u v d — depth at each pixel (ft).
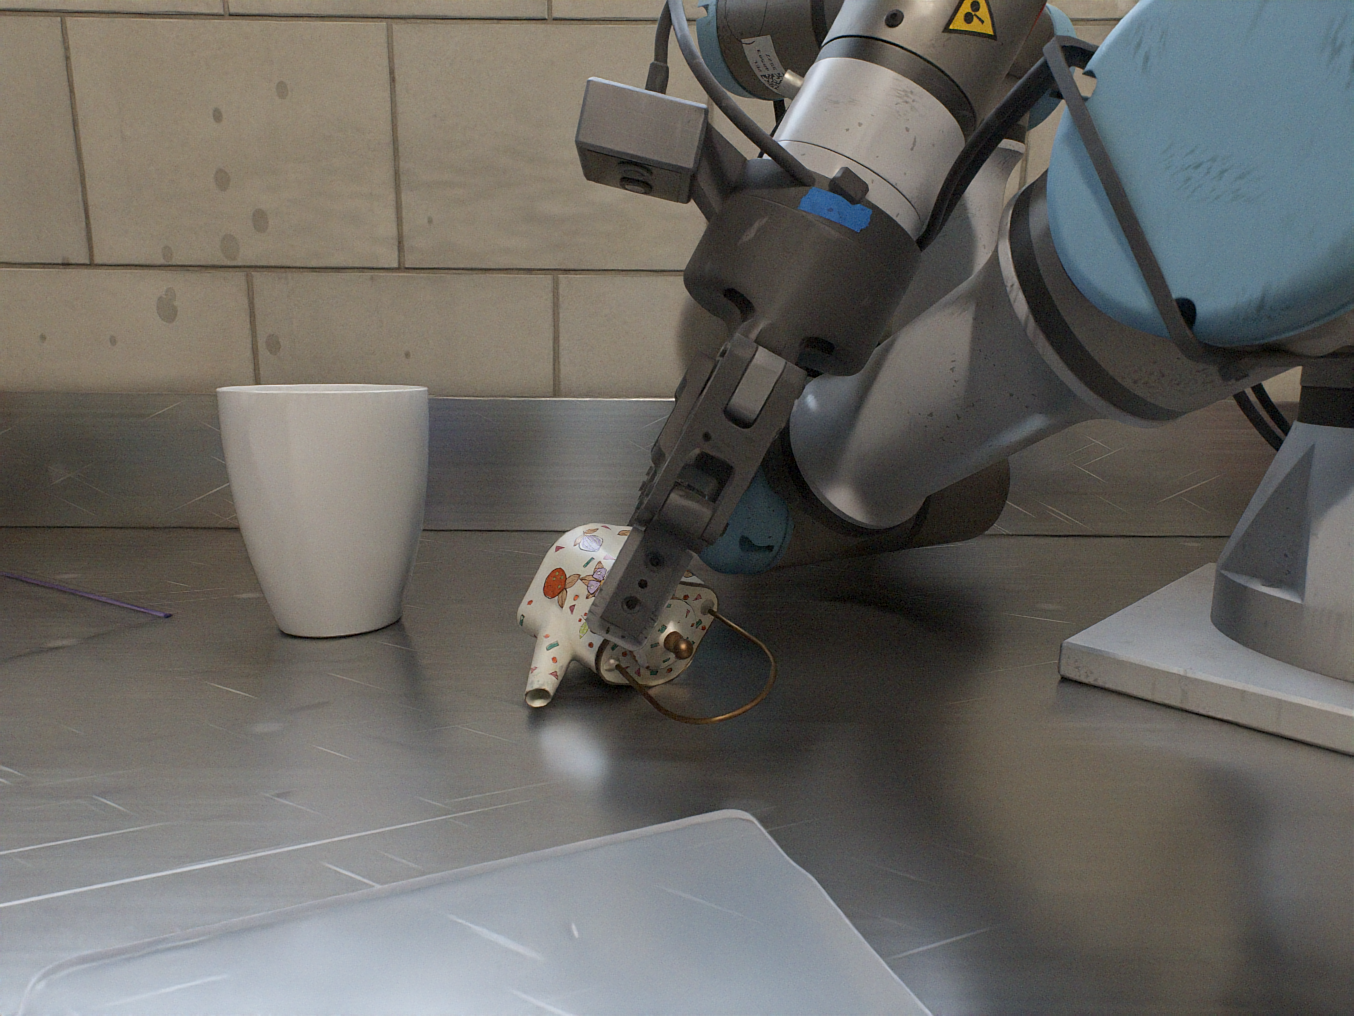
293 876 0.640
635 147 0.940
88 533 1.828
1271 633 0.985
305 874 0.642
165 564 1.567
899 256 0.940
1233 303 0.645
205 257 1.828
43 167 1.799
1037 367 0.865
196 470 1.861
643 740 0.865
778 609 1.315
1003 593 1.415
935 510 1.415
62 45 1.760
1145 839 0.698
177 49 1.757
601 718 0.917
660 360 1.859
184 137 1.786
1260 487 1.080
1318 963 0.559
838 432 1.137
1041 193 0.834
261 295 1.842
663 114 0.938
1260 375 0.782
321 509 1.095
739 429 0.820
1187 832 0.709
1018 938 0.578
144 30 1.752
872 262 0.921
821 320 0.917
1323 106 0.588
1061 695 0.991
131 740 0.861
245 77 1.765
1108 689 1.010
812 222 0.903
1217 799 0.762
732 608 1.318
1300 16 0.596
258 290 1.840
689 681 1.022
